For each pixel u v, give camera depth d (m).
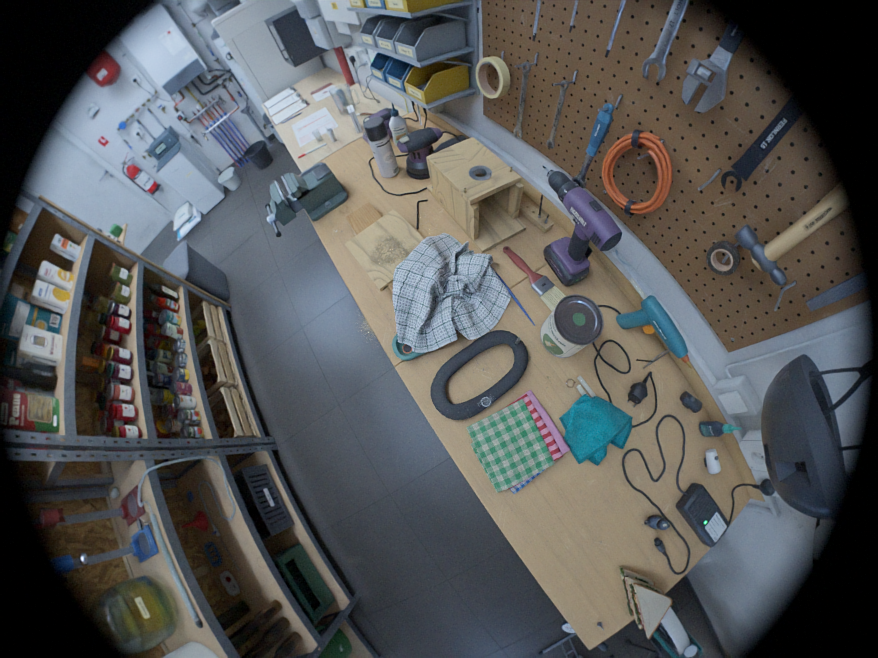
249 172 2.416
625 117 0.321
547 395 0.580
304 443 1.534
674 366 0.546
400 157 0.843
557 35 0.296
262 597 0.856
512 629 1.081
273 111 1.220
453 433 0.588
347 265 0.743
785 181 0.159
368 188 0.818
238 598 0.860
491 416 0.578
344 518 1.385
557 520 0.504
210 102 1.727
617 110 0.324
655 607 0.334
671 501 0.464
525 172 0.665
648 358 0.563
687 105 0.220
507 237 0.684
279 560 1.040
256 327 1.807
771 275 0.211
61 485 0.470
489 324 0.634
